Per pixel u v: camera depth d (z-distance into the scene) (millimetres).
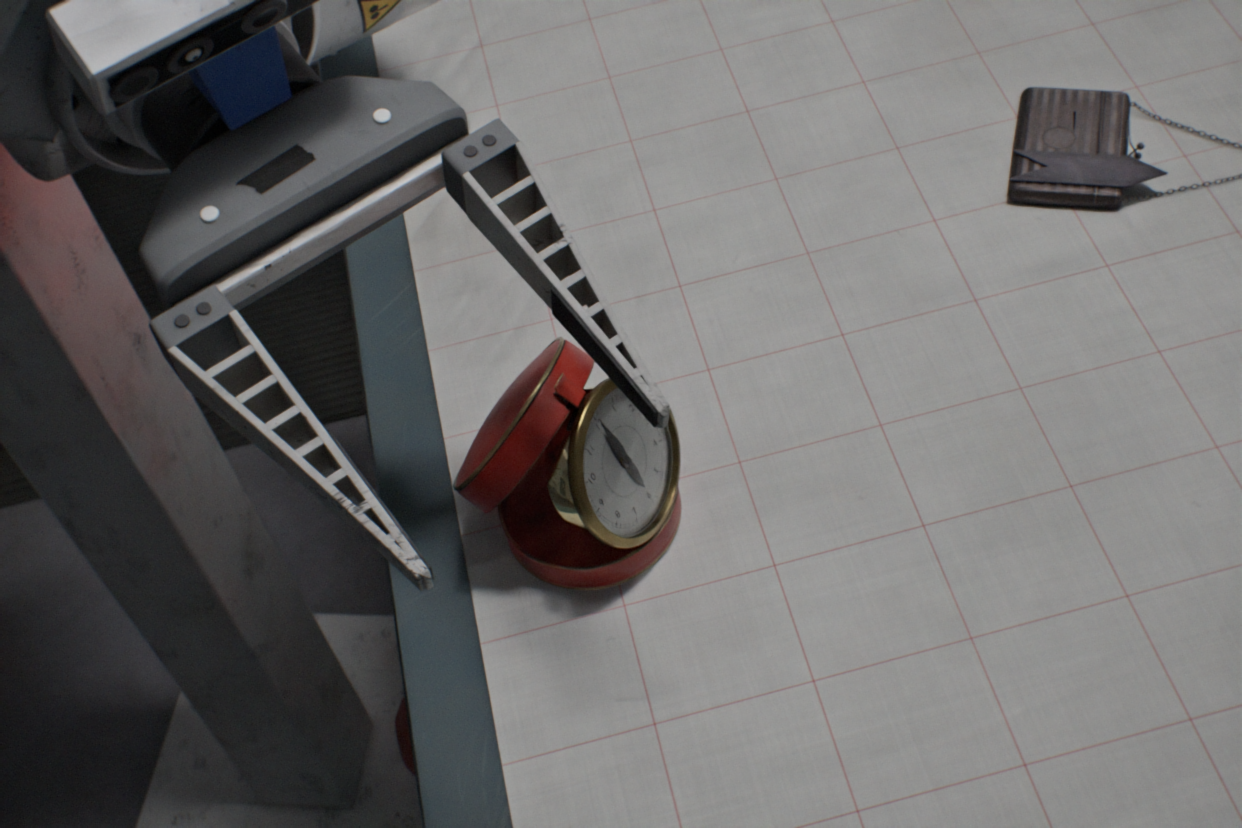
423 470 638
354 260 724
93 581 1882
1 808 1699
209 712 1490
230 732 1519
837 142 729
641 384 467
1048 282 656
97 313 1120
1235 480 582
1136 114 715
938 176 706
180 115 492
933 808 515
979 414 617
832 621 565
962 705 538
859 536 587
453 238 721
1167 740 520
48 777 1716
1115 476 590
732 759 536
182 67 451
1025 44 757
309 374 2050
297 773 1576
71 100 502
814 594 574
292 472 460
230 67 470
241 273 483
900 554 580
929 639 556
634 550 593
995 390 623
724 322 666
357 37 698
